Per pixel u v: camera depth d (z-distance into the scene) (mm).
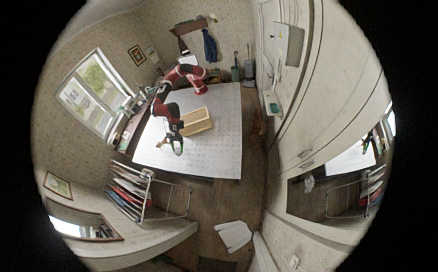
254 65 2254
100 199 719
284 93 786
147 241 488
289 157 759
